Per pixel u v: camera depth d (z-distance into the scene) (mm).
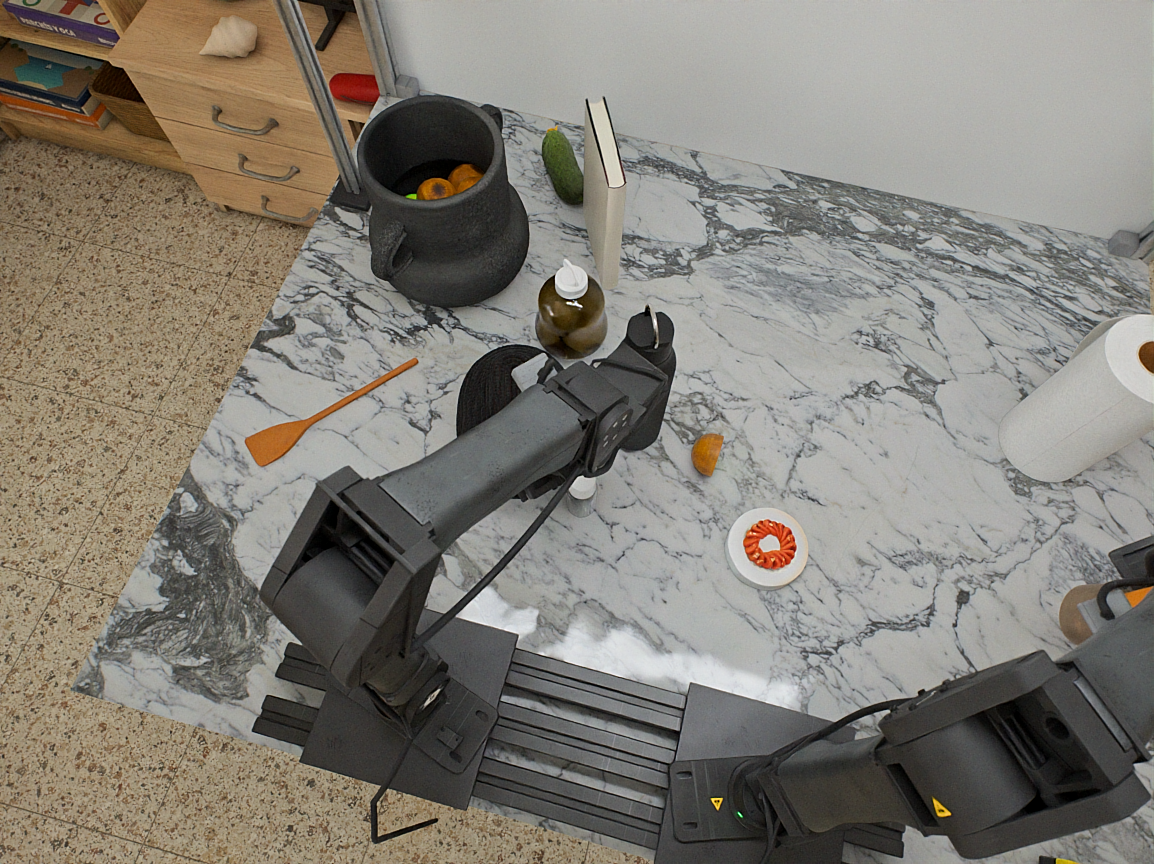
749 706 861
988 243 1190
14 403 1808
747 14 1018
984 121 1070
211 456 1013
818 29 1012
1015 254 1183
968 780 465
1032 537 999
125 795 1484
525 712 857
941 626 949
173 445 1776
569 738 854
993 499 1019
